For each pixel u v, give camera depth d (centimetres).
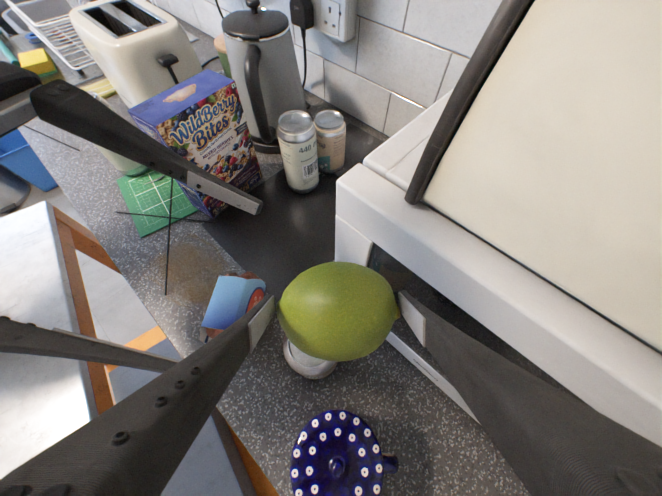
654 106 9.3
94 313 131.3
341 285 13.1
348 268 14.1
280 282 43.7
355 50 54.5
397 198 18.6
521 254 14.7
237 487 74.7
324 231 49.0
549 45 10.3
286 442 32.9
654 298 11.6
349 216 21.6
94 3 55.1
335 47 57.4
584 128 10.5
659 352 13.8
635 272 11.5
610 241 11.5
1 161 146.9
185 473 76.1
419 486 30.9
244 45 43.6
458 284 17.2
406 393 35.8
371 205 18.4
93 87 71.1
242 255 46.2
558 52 10.2
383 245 20.7
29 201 167.1
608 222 11.3
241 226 49.4
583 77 10.0
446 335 9.3
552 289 15.3
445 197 16.0
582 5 9.5
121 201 52.3
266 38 43.2
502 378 6.6
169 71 52.1
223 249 46.9
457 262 16.1
